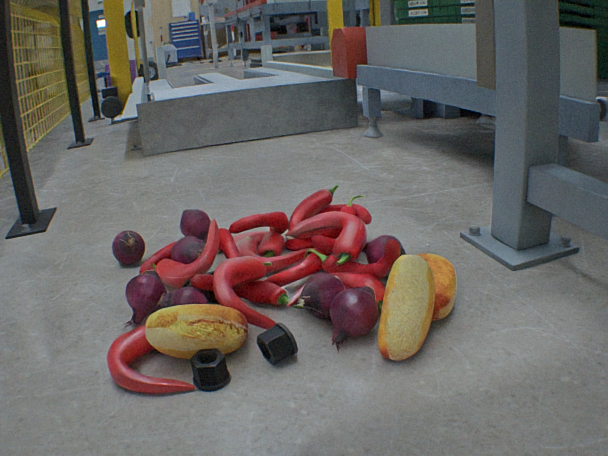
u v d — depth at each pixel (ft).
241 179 4.531
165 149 5.839
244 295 2.410
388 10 6.293
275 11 15.826
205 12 36.956
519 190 2.569
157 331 1.879
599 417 1.477
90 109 11.877
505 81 2.489
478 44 3.217
